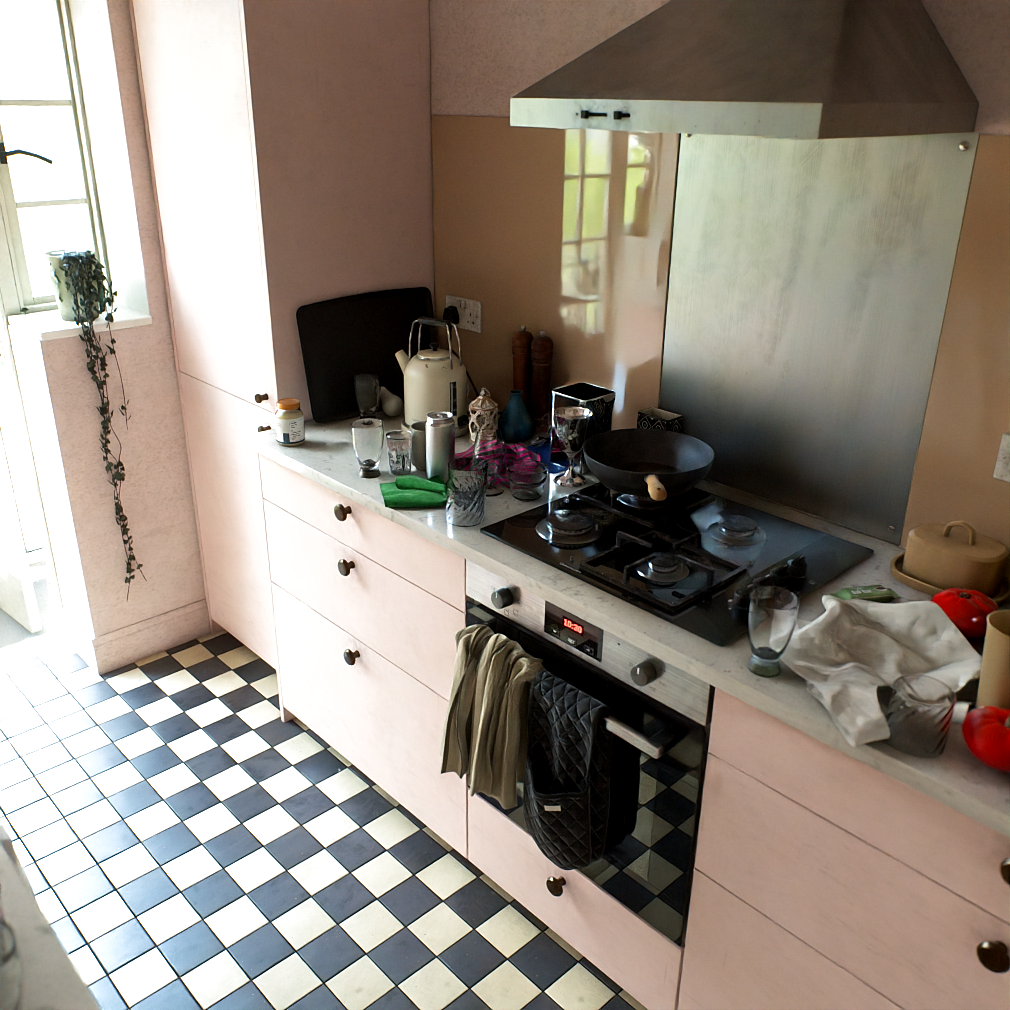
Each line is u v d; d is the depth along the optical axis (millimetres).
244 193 2338
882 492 1884
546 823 1756
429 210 2644
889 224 1734
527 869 2055
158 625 3120
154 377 2872
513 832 2057
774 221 1900
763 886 1552
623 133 2109
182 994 1964
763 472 2077
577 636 1722
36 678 3008
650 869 1745
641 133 2074
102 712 2848
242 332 2534
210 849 2339
